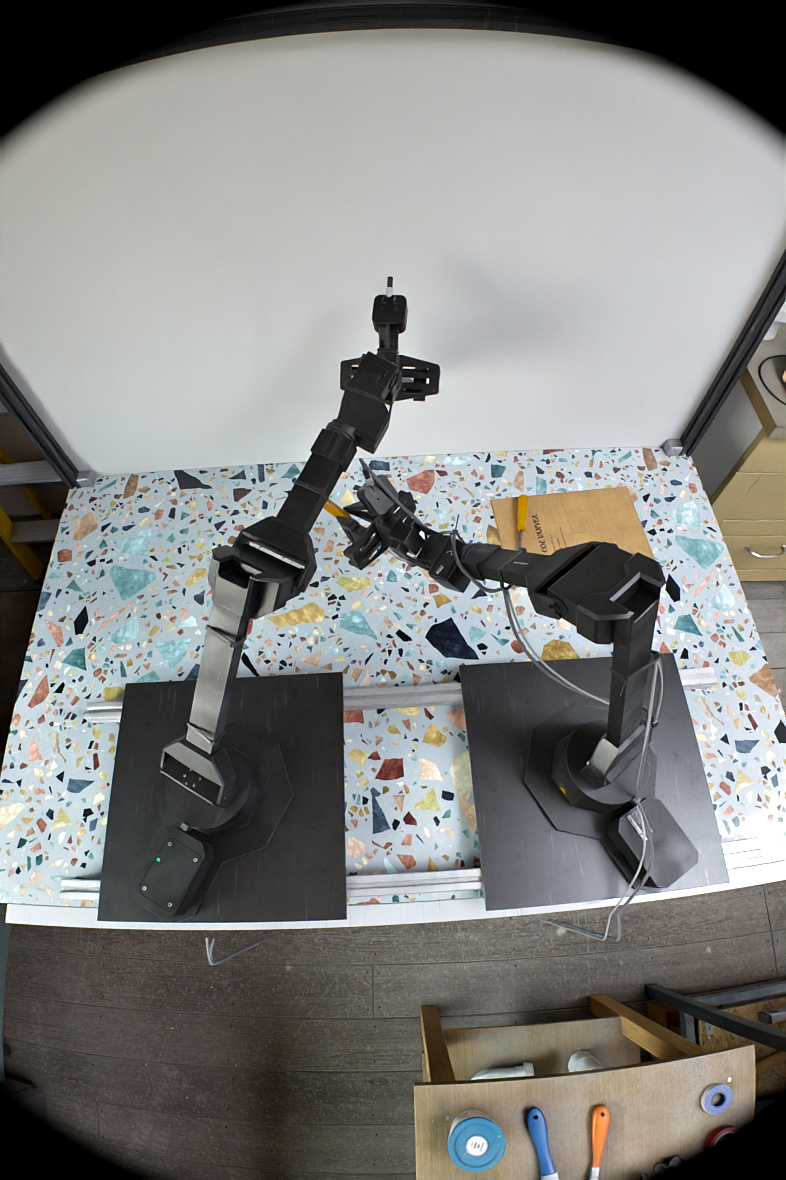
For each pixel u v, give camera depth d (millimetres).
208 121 582
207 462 1149
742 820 826
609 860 775
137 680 950
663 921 1474
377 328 742
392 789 862
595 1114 724
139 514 1112
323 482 656
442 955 1454
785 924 1447
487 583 1026
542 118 600
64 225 675
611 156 641
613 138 619
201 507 1116
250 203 684
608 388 1020
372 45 517
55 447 1053
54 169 601
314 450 664
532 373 983
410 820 841
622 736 650
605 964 1430
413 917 782
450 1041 1159
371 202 696
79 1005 1386
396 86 564
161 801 814
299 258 764
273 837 798
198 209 684
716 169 644
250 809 780
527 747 852
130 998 1401
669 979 1404
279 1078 1316
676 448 1139
